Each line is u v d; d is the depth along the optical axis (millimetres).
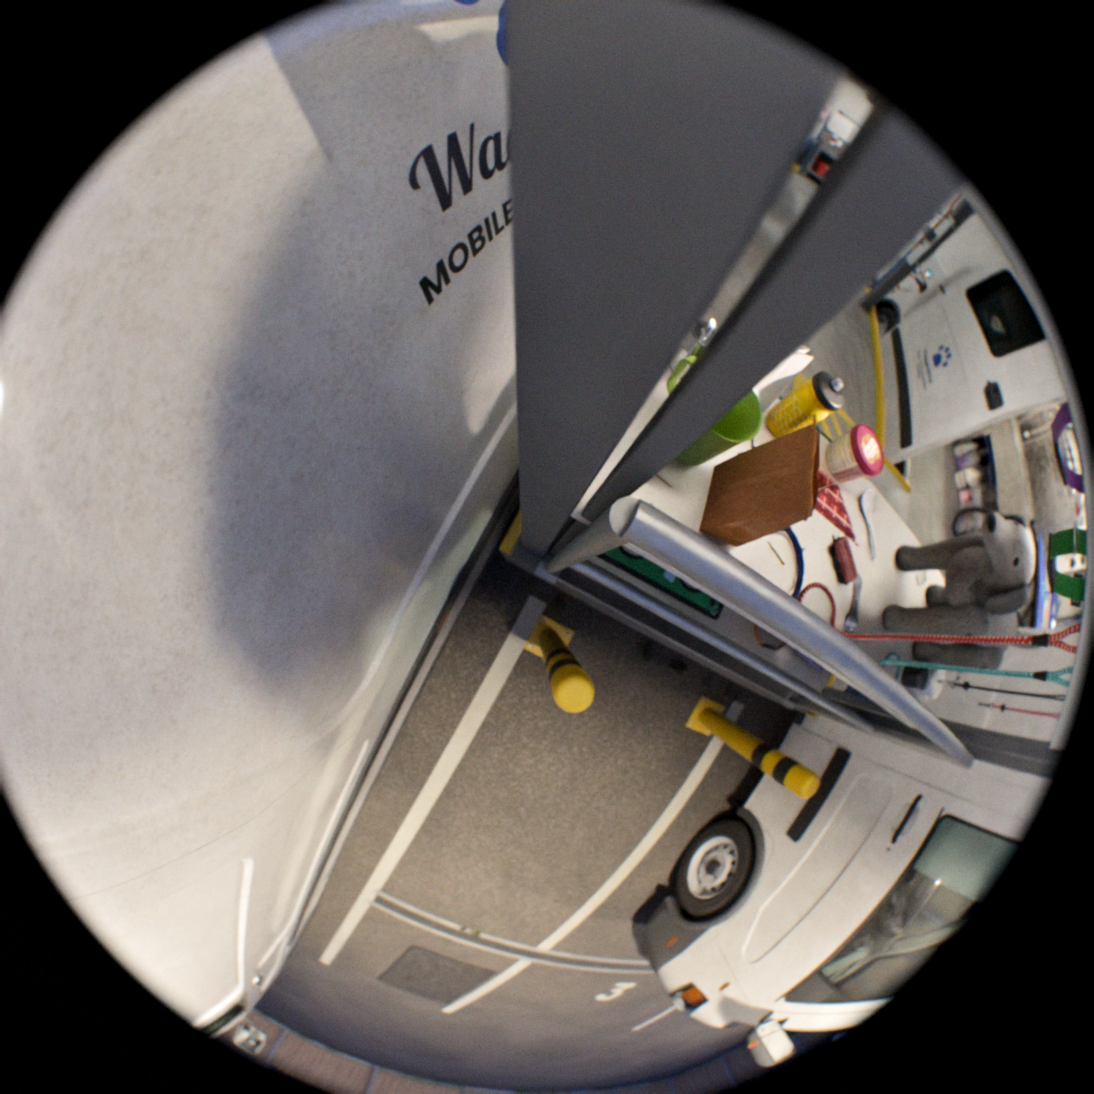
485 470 791
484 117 167
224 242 101
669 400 218
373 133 118
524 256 128
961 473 1364
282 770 412
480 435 667
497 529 1435
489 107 159
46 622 66
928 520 1417
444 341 366
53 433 54
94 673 109
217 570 223
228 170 64
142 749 156
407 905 1679
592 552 482
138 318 81
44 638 63
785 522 410
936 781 485
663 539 312
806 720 1499
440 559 810
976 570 286
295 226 136
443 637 1494
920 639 339
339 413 284
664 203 74
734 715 1842
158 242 62
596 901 1699
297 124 71
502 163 236
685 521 587
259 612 290
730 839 1455
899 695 291
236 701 287
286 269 155
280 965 867
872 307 1532
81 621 98
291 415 235
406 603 729
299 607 350
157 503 149
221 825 266
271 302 162
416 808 1780
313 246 160
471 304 367
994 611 213
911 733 604
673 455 259
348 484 346
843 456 540
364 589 504
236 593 252
